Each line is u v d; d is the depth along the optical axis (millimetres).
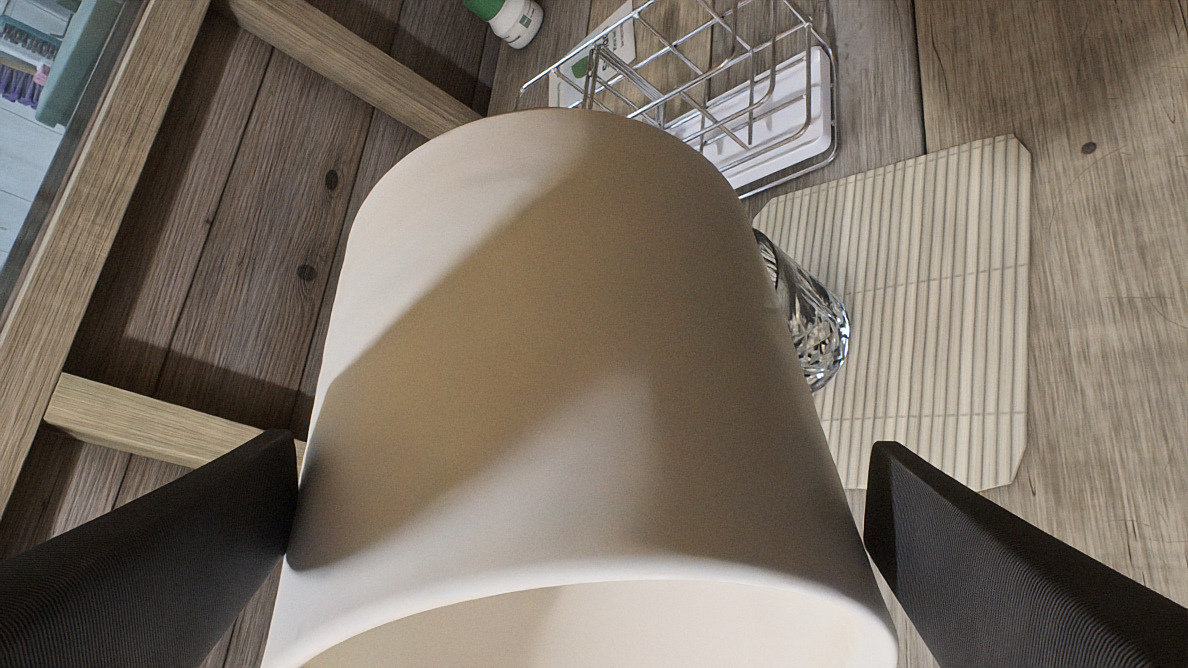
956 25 504
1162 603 59
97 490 633
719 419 91
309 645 80
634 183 117
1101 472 357
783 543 82
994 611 70
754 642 131
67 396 595
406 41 965
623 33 796
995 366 406
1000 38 477
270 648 88
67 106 1073
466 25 1043
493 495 80
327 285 820
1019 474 382
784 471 91
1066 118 429
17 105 1855
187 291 719
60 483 617
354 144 879
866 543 104
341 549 85
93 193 640
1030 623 64
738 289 113
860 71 549
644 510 79
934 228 461
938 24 515
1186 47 397
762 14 650
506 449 84
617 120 130
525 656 143
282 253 790
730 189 141
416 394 93
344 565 83
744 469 87
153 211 713
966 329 425
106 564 64
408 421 91
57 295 606
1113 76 419
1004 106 459
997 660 69
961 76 488
